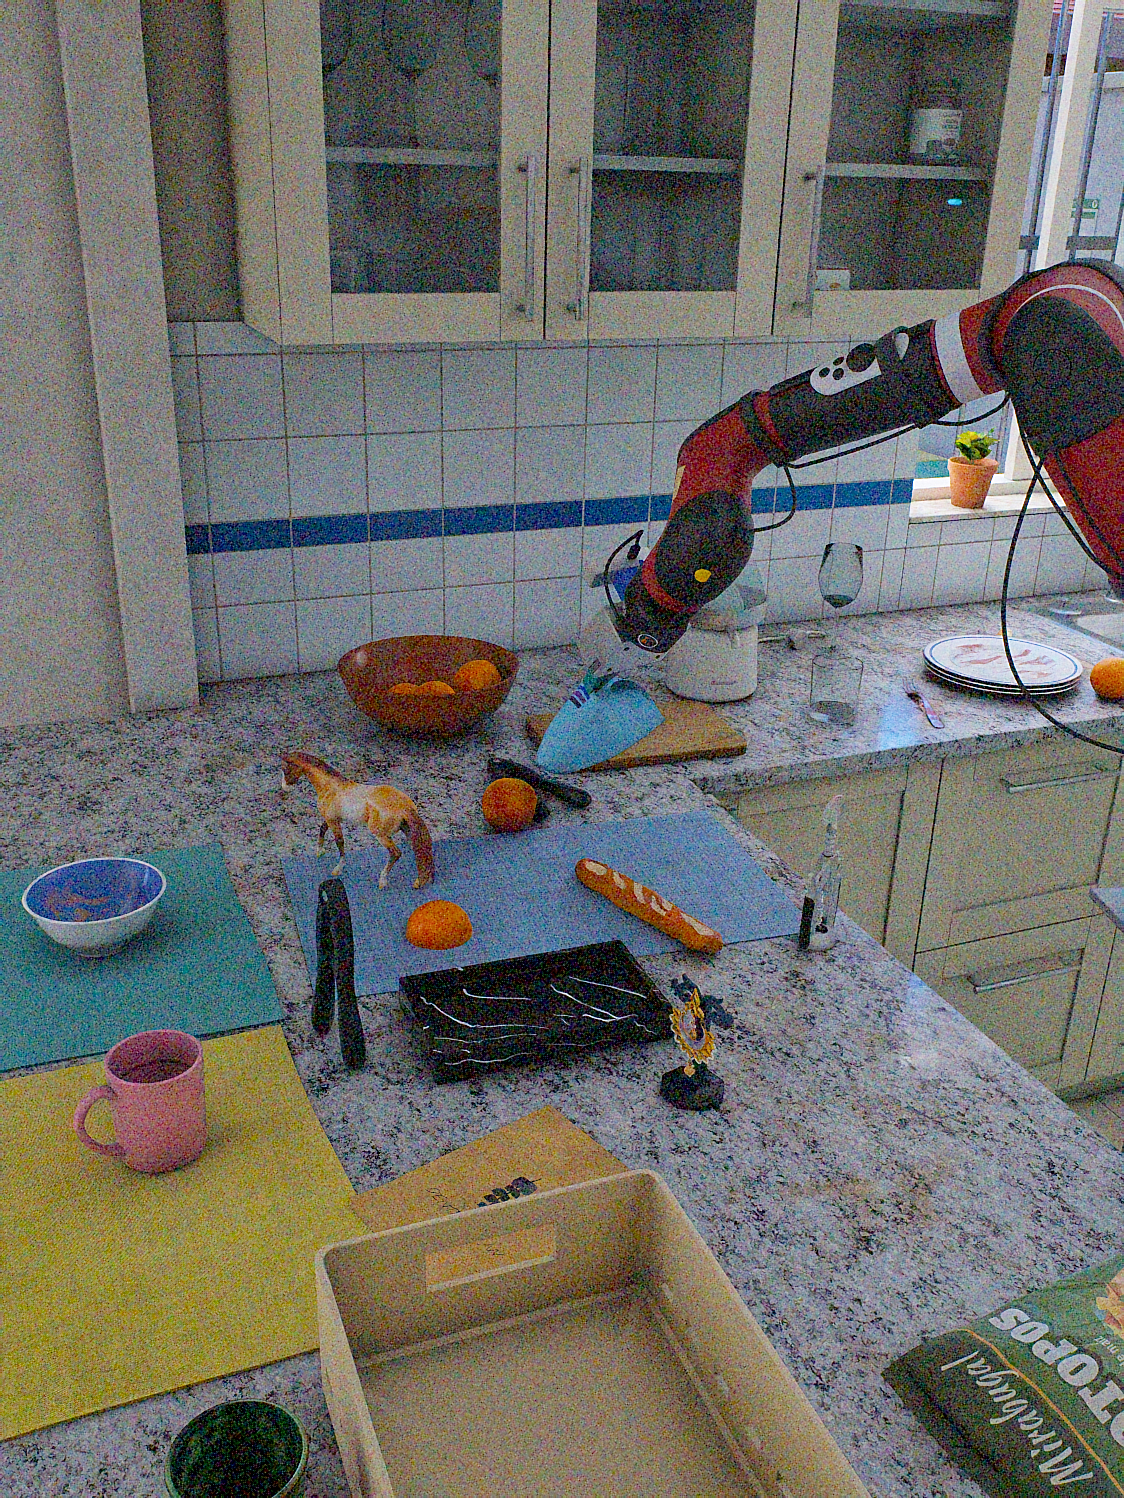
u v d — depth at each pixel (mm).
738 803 2093
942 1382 976
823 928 1589
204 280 2071
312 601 2315
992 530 2803
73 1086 1292
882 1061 1367
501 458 2346
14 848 1736
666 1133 1256
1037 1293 1039
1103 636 2819
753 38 1905
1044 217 2742
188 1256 1096
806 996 1472
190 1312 1043
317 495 2250
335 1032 1388
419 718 2022
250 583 2263
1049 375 1168
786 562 2644
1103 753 2350
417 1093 1301
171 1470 809
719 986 1485
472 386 2280
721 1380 958
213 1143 1222
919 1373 992
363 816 1623
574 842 1789
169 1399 973
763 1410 891
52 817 1820
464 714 2036
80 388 2062
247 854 1738
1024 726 2217
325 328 1832
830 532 2656
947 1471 936
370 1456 801
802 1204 1175
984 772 2262
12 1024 1380
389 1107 1280
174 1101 1158
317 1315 1043
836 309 2108
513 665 2149
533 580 2455
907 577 2767
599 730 1736
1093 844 2437
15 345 2007
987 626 2708
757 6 1889
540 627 2496
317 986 1348
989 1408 947
